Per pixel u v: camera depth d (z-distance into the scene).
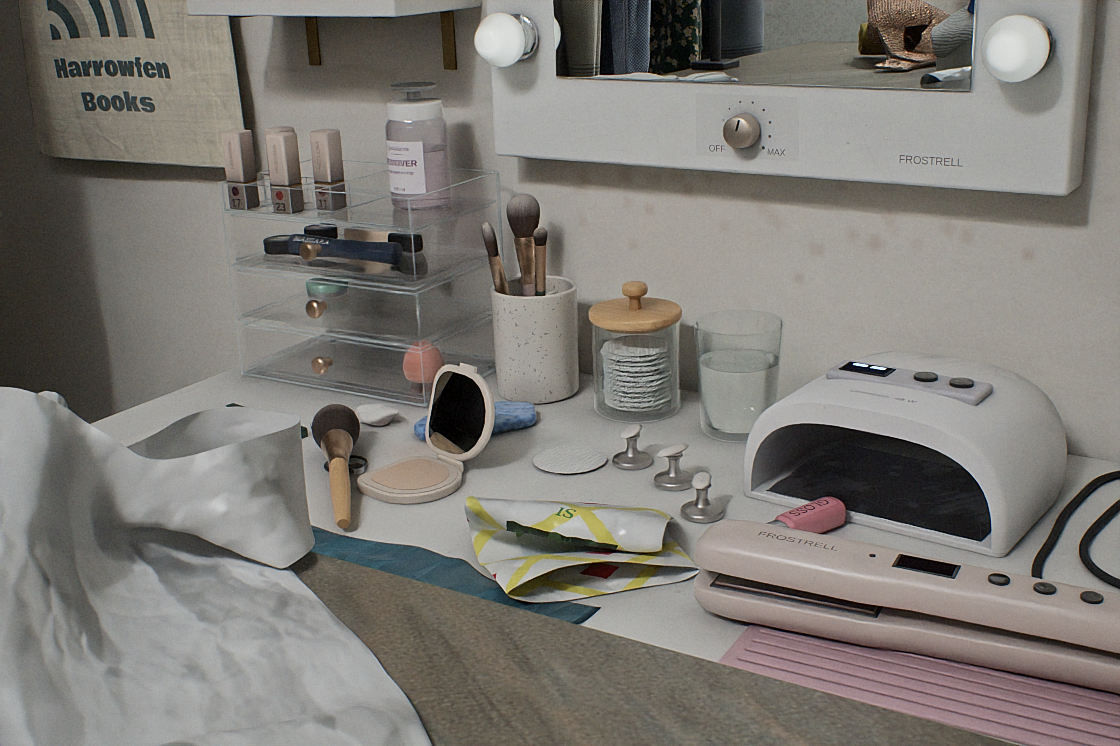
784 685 0.451
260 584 0.526
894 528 0.920
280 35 1.372
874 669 0.751
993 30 0.911
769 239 1.143
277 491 0.551
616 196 1.212
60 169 1.623
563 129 1.168
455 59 1.260
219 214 1.497
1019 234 1.028
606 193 1.217
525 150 1.196
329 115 1.368
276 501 0.547
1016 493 0.885
